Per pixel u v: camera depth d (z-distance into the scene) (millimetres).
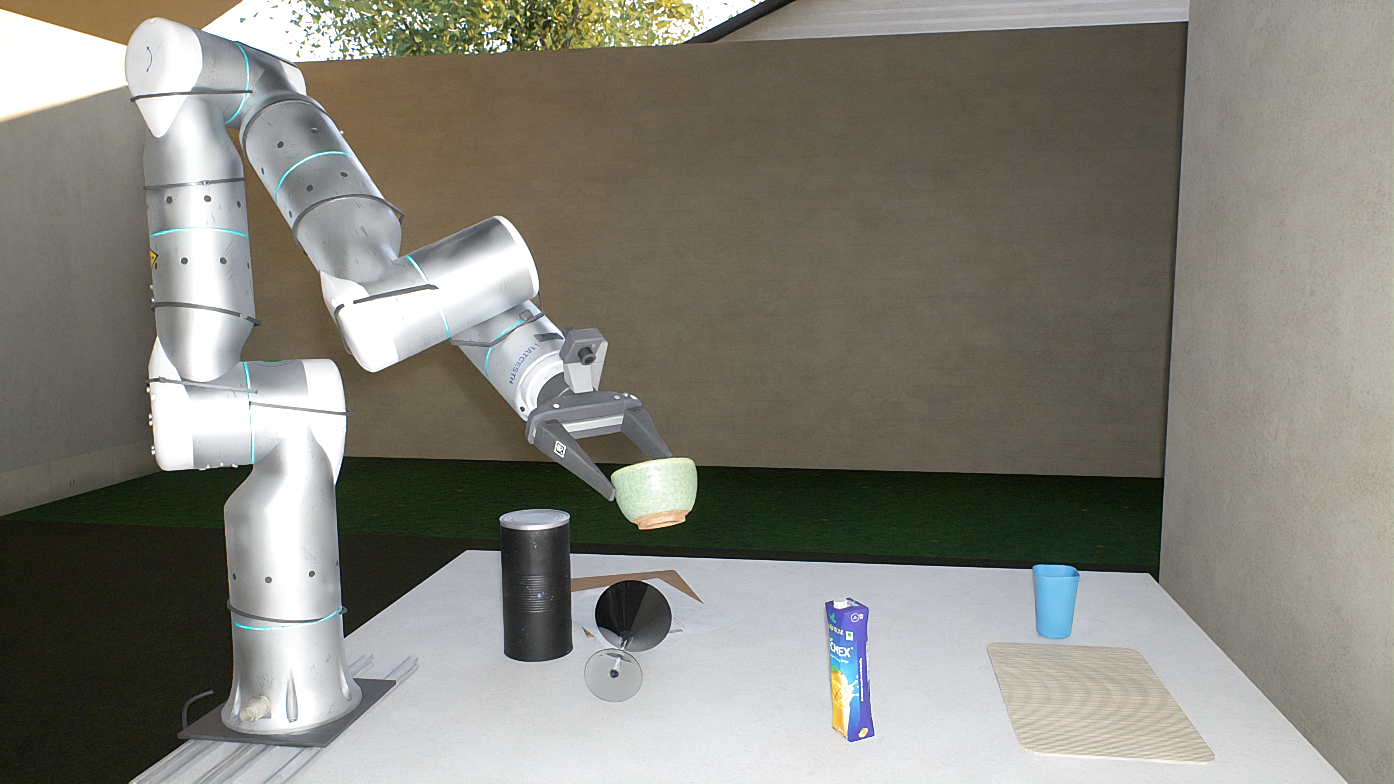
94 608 4149
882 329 6722
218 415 1139
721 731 1249
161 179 1152
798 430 6905
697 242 6856
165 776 1127
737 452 6997
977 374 6655
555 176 6963
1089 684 1374
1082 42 6288
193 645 3729
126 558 4872
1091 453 6597
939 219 6569
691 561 1976
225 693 3302
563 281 7049
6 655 3645
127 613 4085
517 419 7238
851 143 6601
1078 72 6314
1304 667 1546
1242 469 1828
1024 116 6401
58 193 6125
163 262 1150
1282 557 1638
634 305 6986
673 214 6859
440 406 7325
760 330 6860
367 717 1295
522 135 6965
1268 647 1691
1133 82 6268
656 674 1426
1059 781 1122
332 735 1186
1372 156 1356
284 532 1183
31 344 5949
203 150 1162
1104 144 6343
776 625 1618
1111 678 1393
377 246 1100
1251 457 1784
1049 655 1477
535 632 1469
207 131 1167
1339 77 1459
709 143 6756
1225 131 1950
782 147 6679
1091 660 1457
